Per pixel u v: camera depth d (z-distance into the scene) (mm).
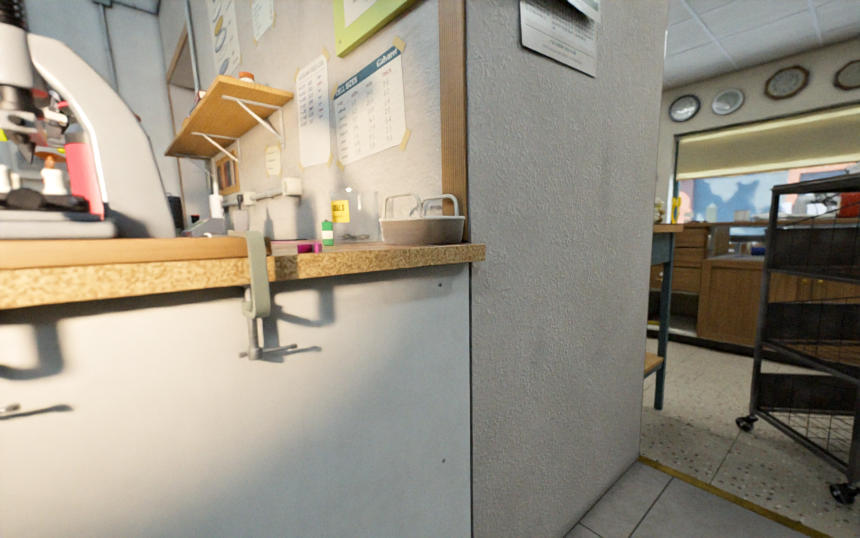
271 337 433
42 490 322
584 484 1049
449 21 618
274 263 393
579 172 870
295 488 471
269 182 1395
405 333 564
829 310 1389
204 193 2981
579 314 934
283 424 452
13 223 275
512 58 676
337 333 489
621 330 1119
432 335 601
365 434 533
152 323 359
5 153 2339
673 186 4855
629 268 1114
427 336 594
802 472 1249
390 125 786
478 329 684
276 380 442
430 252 535
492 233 685
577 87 830
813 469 1264
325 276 470
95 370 336
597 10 820
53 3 2416
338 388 497
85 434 336
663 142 4763
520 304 763
